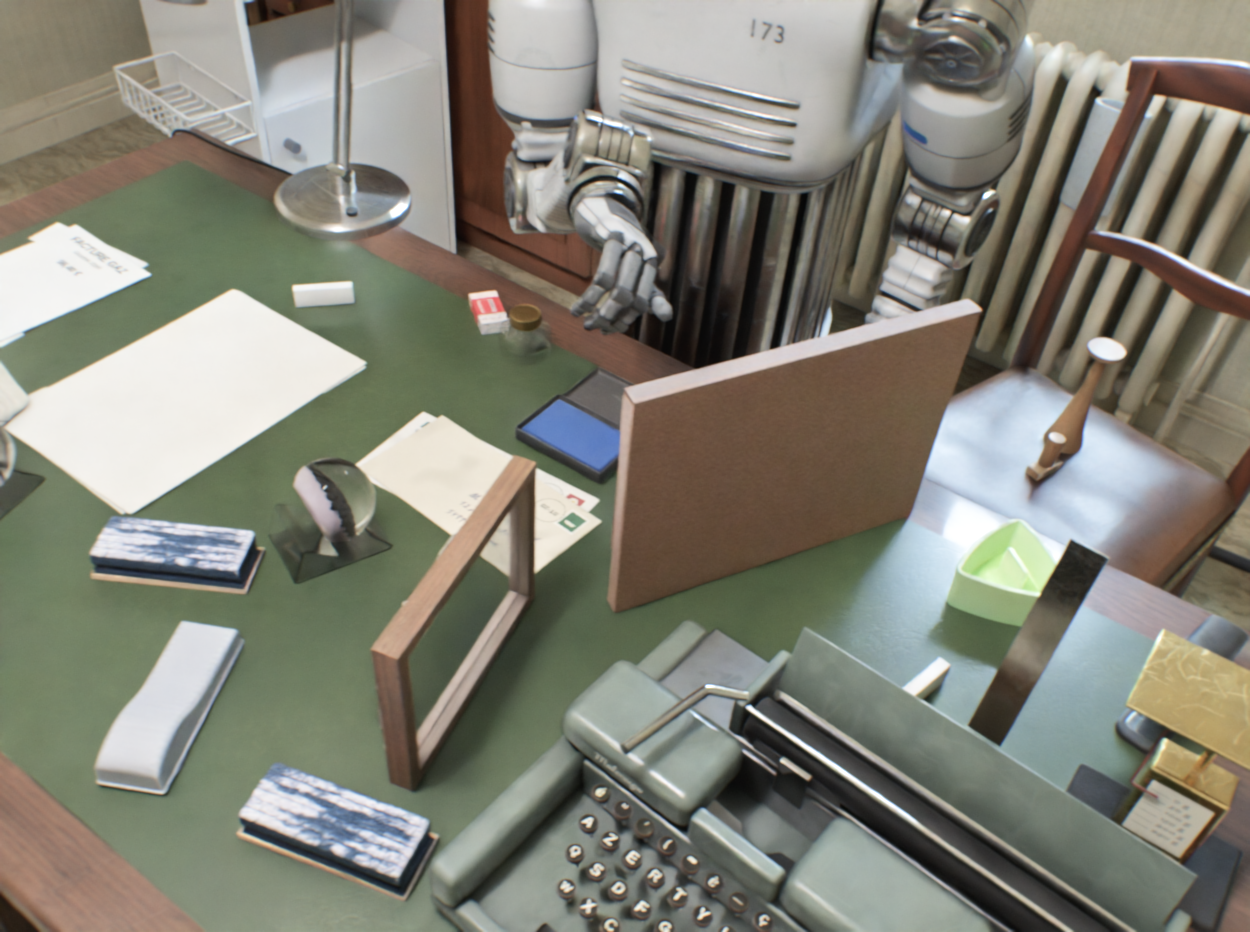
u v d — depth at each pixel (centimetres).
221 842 82.2
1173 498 160.2
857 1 101.7
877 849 73.9
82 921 77.8
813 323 144.3
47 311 126.1
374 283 133.9
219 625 96.2
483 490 109.4
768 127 111.6
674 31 109.5
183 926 77.9
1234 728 73.1
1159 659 76.8
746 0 104.9
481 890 78.3
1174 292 208.8
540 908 77.7
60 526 103.4
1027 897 71.2
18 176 292.9
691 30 108.8
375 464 111.2
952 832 74.1
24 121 296.5
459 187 268.3
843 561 105.5
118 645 94.2
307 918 78.5
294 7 266.3
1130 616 102.7
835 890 71.7
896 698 77.7
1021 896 70.5
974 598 100.3
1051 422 170.6
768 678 81.6
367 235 140.8
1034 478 161.2
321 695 91.7
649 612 99.8
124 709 86.1
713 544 99.0
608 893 78.7
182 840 82.2
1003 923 73.4
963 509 111.6
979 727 74.7
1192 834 79.9
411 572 101.6
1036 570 103.4
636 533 93.2
